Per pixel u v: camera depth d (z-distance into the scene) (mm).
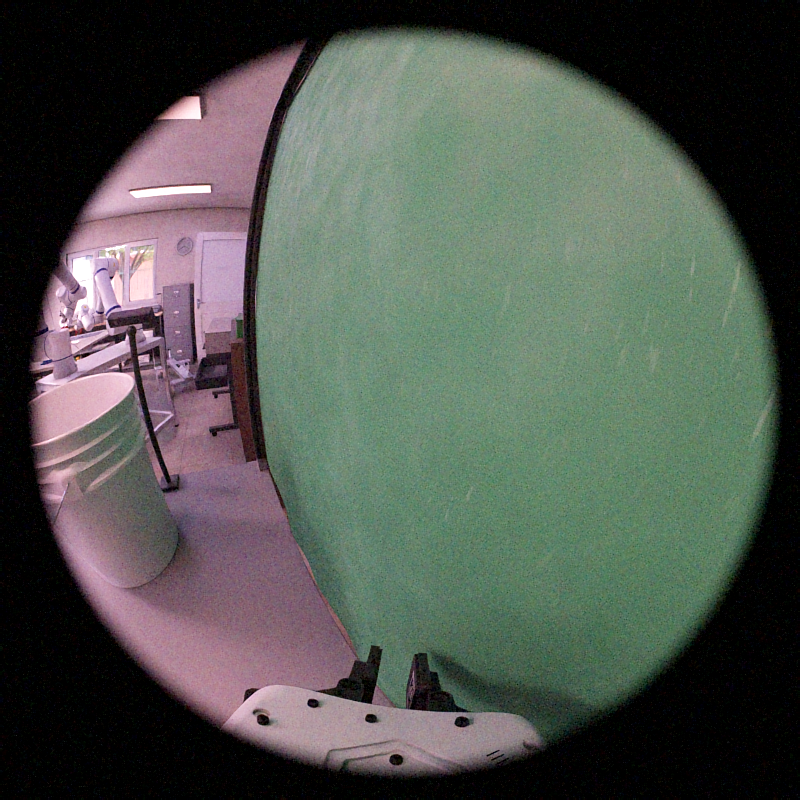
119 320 348
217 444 1917
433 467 99
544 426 63
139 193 1563
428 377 94
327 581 355
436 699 70
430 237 82
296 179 244
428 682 81
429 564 110
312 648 314
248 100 808
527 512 69
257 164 1862
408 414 106
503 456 74
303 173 221
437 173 73
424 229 83
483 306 72
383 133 95
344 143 135
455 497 92
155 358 3311
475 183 63
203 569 386
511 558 74
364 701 69
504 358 70
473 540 87
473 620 91
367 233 118
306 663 285
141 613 232
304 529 399
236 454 1864
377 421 127
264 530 530
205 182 2000
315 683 255
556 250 52
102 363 992
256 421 687
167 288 2794
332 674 277
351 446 164
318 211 179
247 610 344
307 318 218
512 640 75
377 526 144
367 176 113
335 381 179
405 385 105
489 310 70
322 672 276
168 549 366
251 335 586
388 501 129
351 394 154
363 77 103
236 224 3426
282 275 300
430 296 87
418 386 99
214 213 3094
